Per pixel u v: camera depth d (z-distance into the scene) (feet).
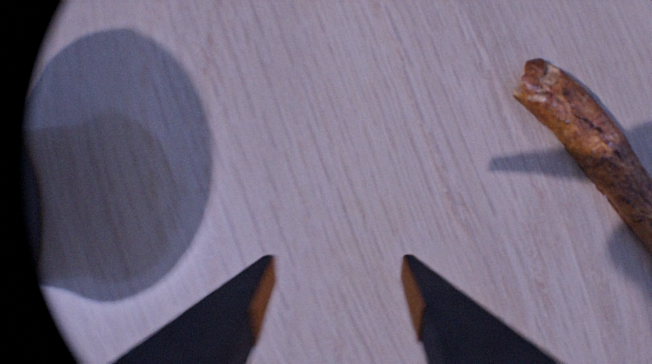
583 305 1.066
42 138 1.136
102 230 1.121
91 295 1.120
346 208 1.094
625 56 1.071
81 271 1.122
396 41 1.096
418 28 1.094
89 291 1.120
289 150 1.102
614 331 1.060
